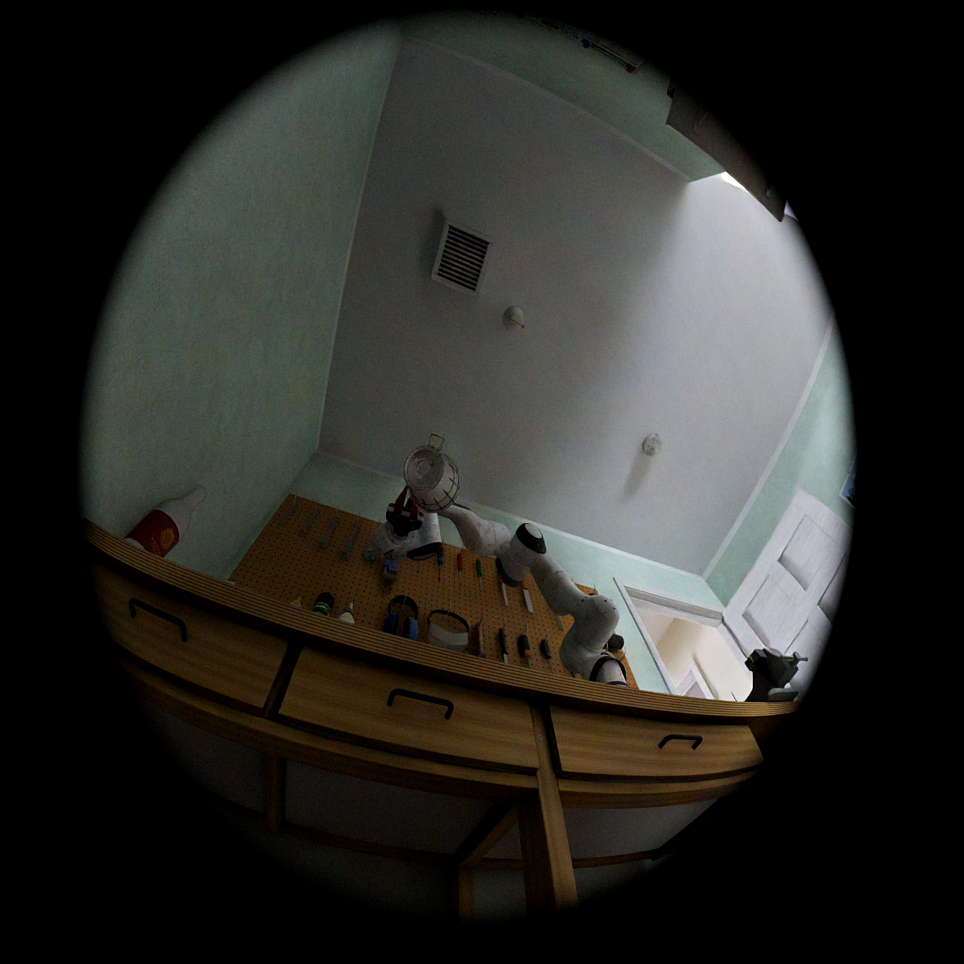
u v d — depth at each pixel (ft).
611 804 1.775
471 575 5.378
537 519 7.669
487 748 1.678
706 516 7.811
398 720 1.644
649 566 7.939
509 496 7.433
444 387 6.521
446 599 4.787
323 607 3.671
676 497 7.582
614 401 6.719
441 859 2.346
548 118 4.948
